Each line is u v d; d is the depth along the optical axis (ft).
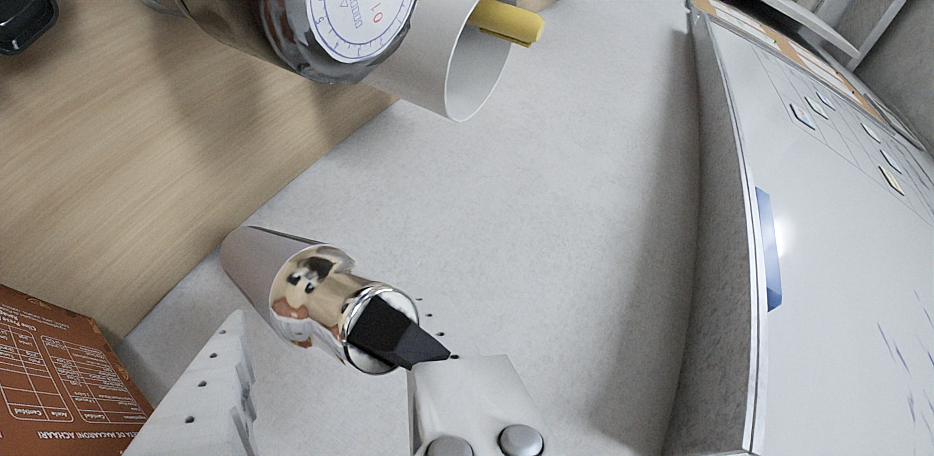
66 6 0.216
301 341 0.233
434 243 0.722
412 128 0.947
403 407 0.512
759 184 1.008
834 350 0.618
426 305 0.313
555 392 0.559
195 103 0.439
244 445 0.168
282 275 0.243
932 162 2.451
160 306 0.526
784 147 1.255
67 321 0.318
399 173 0.833
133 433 0.265
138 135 0.373
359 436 0.471
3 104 0.195
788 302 0.699
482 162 0.898
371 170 0.826
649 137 1.116
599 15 1.988
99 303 0.392
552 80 1.252
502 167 0.897
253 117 0.561
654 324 0.666
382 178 0.815
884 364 0.599
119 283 0.420
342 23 0.225
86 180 0.322
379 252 0.689
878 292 0.775
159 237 0.472
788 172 1.116
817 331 0.651
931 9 2.793
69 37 0.235
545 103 1.133
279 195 0.739
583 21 1.827
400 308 0.224
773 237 0.607
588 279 0.718
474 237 0.746
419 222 0.750
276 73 0.559
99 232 0.363
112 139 0.338
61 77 0.245
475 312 0.638
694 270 0.773
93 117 0.302
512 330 0.625
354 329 0.197
